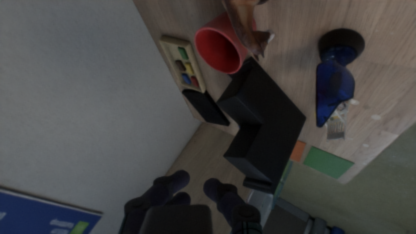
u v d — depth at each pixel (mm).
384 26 293
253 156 442
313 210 4208
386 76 347
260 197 1478
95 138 622
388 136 446
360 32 316
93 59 538
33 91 454
